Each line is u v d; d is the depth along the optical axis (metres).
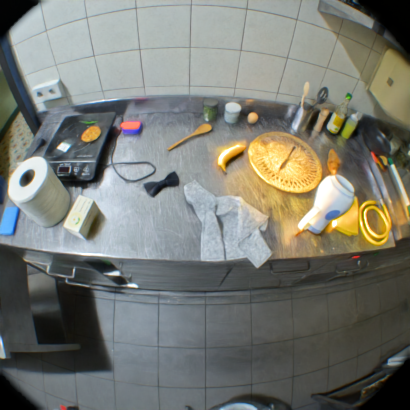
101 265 1.029
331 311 1.411
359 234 0.787
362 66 0.725
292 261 0.826
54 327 1.113
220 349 1.305
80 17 0.575
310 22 0.606
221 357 1.277
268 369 1.225
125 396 1.091
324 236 0.782
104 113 0.973
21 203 0.598
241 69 0.862
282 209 0.830
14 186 0.610
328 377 1.144
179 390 1.148
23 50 0.621
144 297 1.459
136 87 0.940
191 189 0.846
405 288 1.440
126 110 1.031
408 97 0.572
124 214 0.800
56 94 0.864
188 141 0.972
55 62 0.740
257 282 1.163
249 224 0.770
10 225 0.727
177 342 1.321
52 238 0.740
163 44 0.754
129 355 1.252
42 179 0.625
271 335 1.348
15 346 0.597
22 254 0.857
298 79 0.875
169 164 0.909
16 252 0.841
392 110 0.684
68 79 0.840
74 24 0.597
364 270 1.352
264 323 1.391
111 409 1.018
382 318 1.333
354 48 0.654
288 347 1.298
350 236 0.783
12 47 0.579
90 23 0.614
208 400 1.113
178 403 1.095
